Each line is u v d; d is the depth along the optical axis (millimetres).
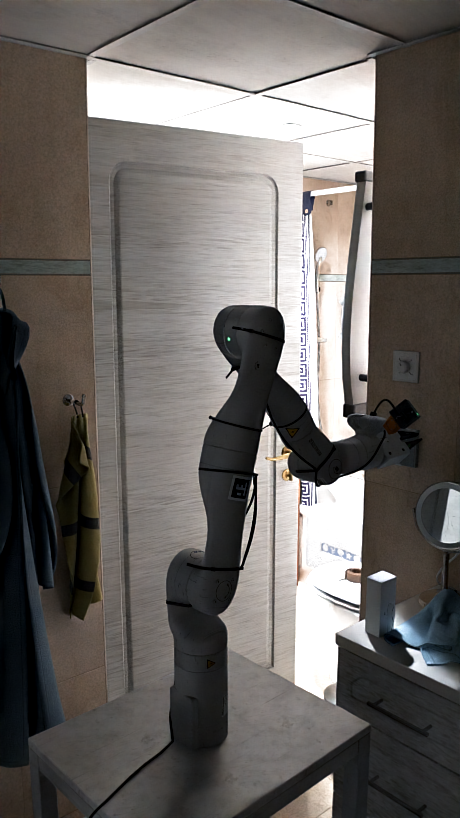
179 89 2212
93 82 2127
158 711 1294
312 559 3750
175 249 2237
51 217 1890
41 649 1842
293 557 2673
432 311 1838
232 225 2331
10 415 1743
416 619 1670
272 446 2557
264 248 2408
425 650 1549
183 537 2409
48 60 1825
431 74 1758
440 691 1432
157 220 2191
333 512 3661
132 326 2200
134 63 1963
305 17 1624
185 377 2323
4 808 2026
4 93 1763
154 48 1838
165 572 2392
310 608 3610
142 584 2352
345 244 4291
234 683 1388
